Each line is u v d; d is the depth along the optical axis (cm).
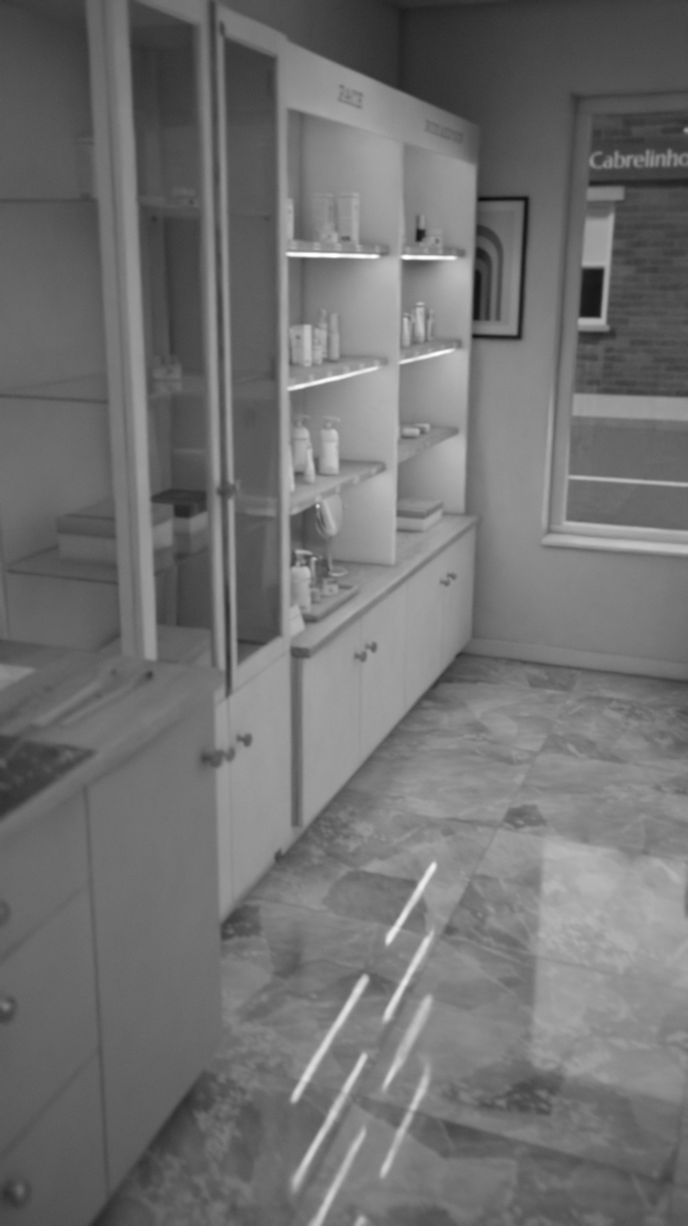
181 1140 216.7
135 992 190.6
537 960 272.8
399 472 463.4
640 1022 251.2
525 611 473.7
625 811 347.3
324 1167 210.6
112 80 196.4
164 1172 209.3
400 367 451.6
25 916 158.3
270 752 291.0
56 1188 174.3
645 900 299.0
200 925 211.3
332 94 290.2
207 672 202.7
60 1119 173.1
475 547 474.0
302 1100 227.0
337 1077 233.4
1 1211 161.3
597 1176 209.3
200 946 212.4
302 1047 242.1
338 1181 207.4
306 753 309.5
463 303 436.4
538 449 454.0
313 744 313.8
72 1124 176.5
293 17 344.1
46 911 163.0
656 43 402.4
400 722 413.0
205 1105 225.5
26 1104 164.0
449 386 446.8
